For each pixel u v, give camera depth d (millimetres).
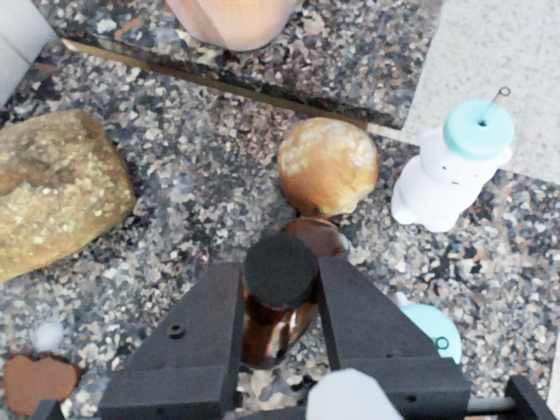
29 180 340
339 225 388
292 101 458
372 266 372
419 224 382
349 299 157
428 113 1445
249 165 417
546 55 1486
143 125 444
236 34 414
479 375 335
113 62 477
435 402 111
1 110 467
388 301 156
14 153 337
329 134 351
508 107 1428
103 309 379
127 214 388
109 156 380
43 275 395
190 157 426
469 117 249
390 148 411
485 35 1538
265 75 441
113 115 452
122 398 110
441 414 113
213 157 424
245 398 344
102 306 380
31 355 366
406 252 374
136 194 417
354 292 162
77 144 362
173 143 434
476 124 245
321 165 345
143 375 118
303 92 434
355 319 146
